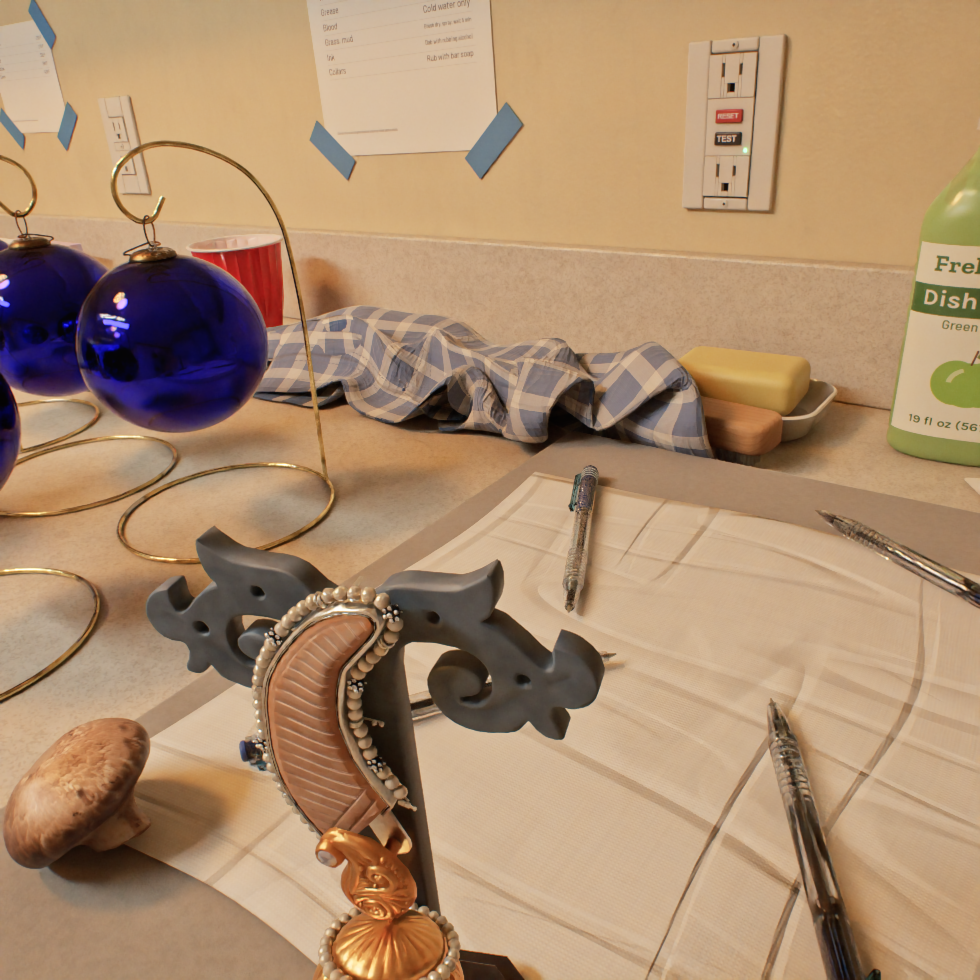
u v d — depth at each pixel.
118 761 0.242
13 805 0.236
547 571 0.386
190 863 0.246
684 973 0.207
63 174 1.139
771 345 0.613
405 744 0.135
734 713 0.293
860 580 0.364
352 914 0.149
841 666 0.312
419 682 0.318
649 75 0.607
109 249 1.108
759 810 0.253
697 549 0.396
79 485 0.542
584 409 0.521
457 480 0.516
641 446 0.517
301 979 0.213
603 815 0.255
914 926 0.215
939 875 0.228
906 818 0.247
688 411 0.483
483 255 0.739
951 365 0.472
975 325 0.457
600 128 0.646
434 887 0.155
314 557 0.438
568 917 0.223
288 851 0.248
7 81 1.130
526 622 0.350
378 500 0.496
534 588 0.374
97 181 1.096
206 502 0.507
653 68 0.603
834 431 0.553
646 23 0.593
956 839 0.238
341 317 0.678
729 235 0.618
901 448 0.510
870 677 0.306
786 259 0.591
